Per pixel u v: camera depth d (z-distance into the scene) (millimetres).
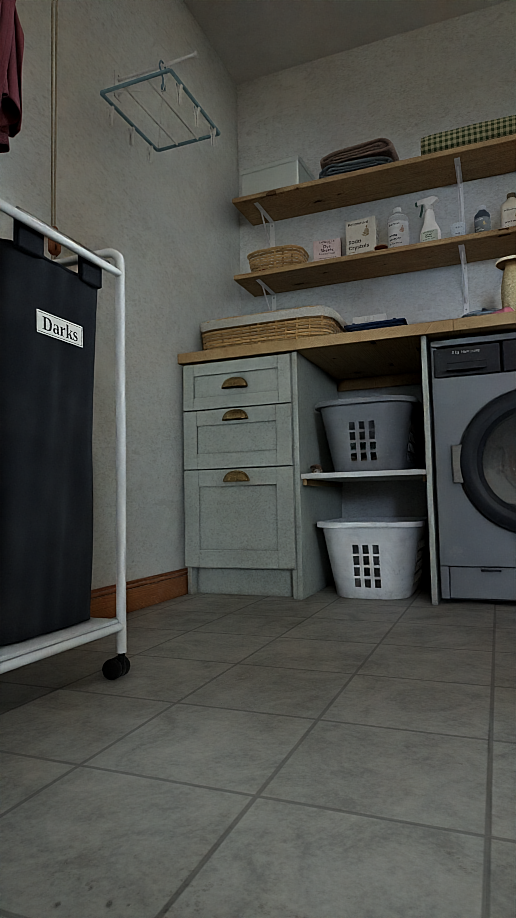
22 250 988
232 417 2101
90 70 1819
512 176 2415
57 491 1048
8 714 965
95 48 1848
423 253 2350
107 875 541
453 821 618
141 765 766
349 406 2027
